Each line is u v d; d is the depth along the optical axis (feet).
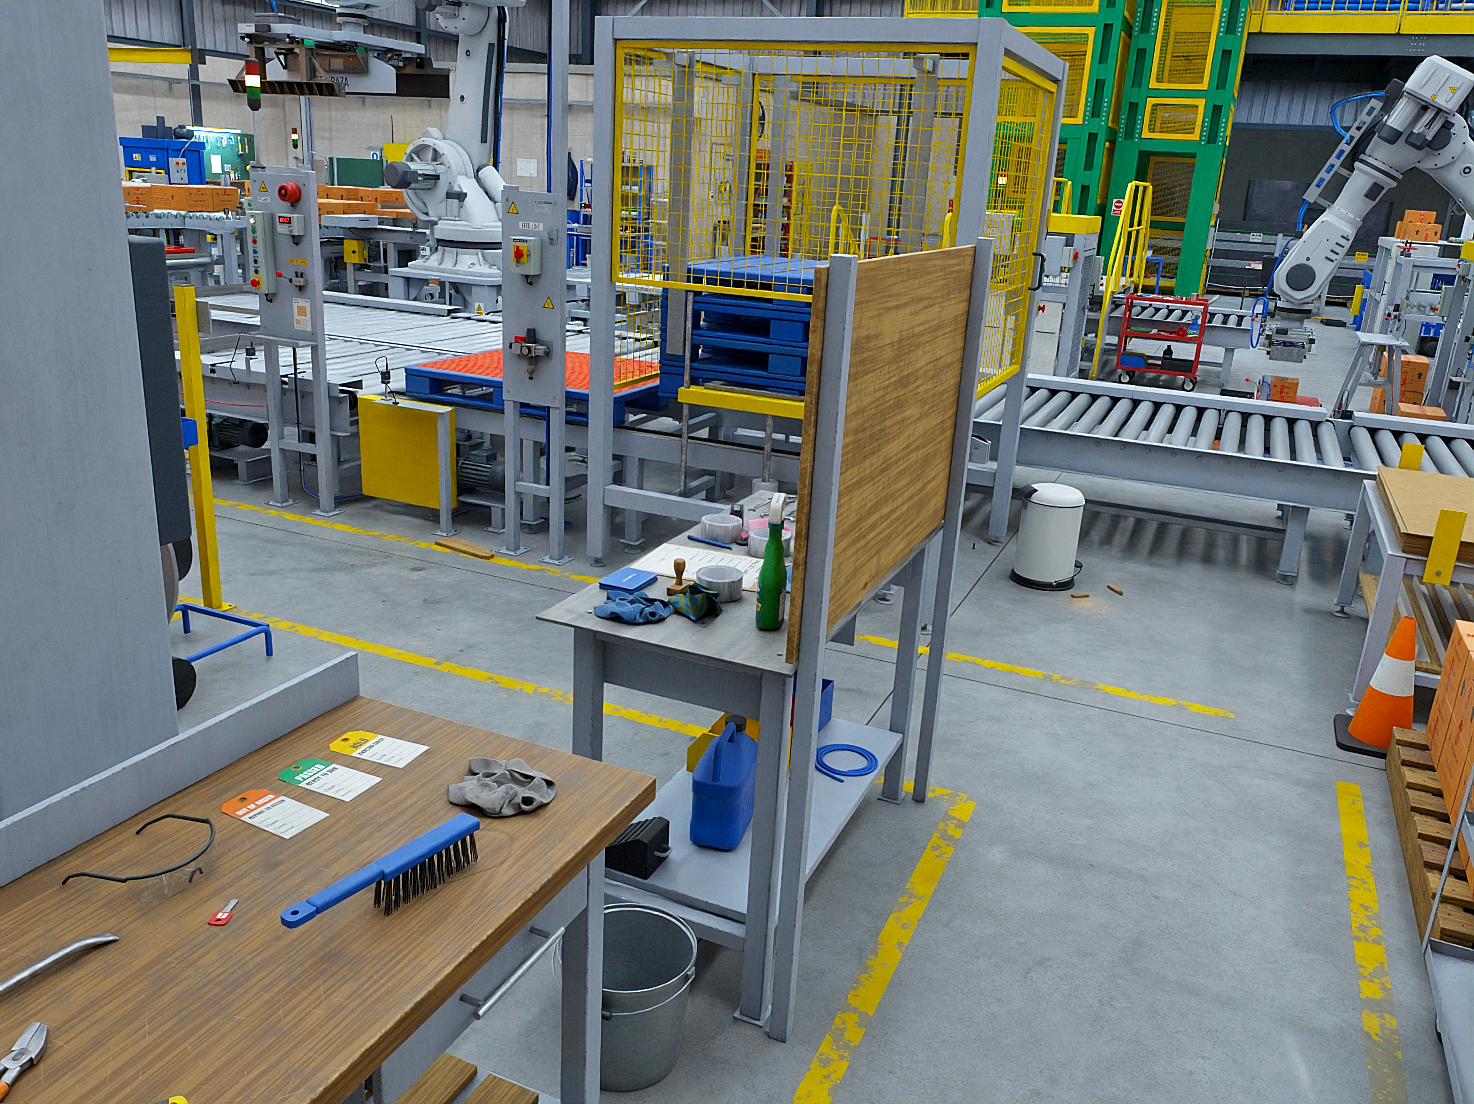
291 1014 4.155
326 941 4.548
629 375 19.044
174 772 5.484
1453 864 9.822
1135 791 11.685
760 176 71.250
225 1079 3.850
